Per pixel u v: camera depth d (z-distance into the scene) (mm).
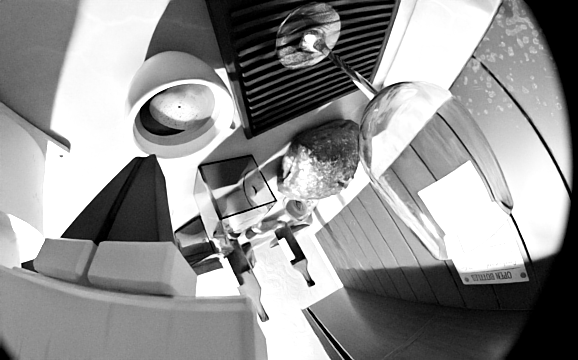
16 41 61
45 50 79
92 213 54
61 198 181
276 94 212
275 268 1340
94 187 199
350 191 574
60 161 142
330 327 607
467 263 237
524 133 114
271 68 183
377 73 271
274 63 173
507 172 148
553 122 75
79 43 91
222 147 257
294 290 1263
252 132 249
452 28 147
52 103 107
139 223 51
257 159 323
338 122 320
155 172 69
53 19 69
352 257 773
